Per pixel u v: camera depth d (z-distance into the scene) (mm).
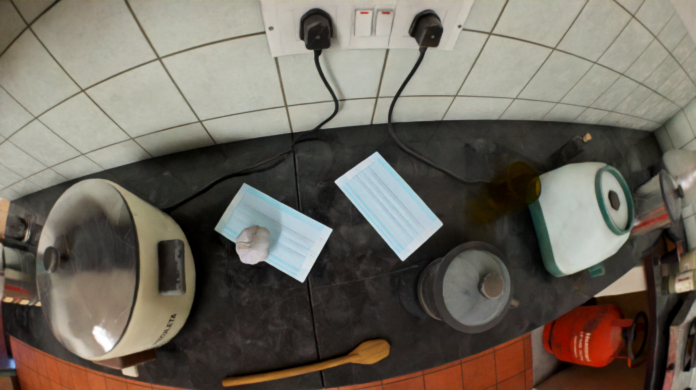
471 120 510
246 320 377
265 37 276
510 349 1059
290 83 363
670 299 347
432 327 378
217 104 373
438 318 349
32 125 249
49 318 186
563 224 344
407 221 433
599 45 262
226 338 365
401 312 386
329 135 486
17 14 81
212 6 216
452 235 428
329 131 489
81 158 392
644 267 446
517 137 502
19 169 325
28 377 743
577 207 316
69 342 185
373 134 489
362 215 436
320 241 418
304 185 452
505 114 496
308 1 230
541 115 502
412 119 494
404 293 396
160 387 954
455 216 439
